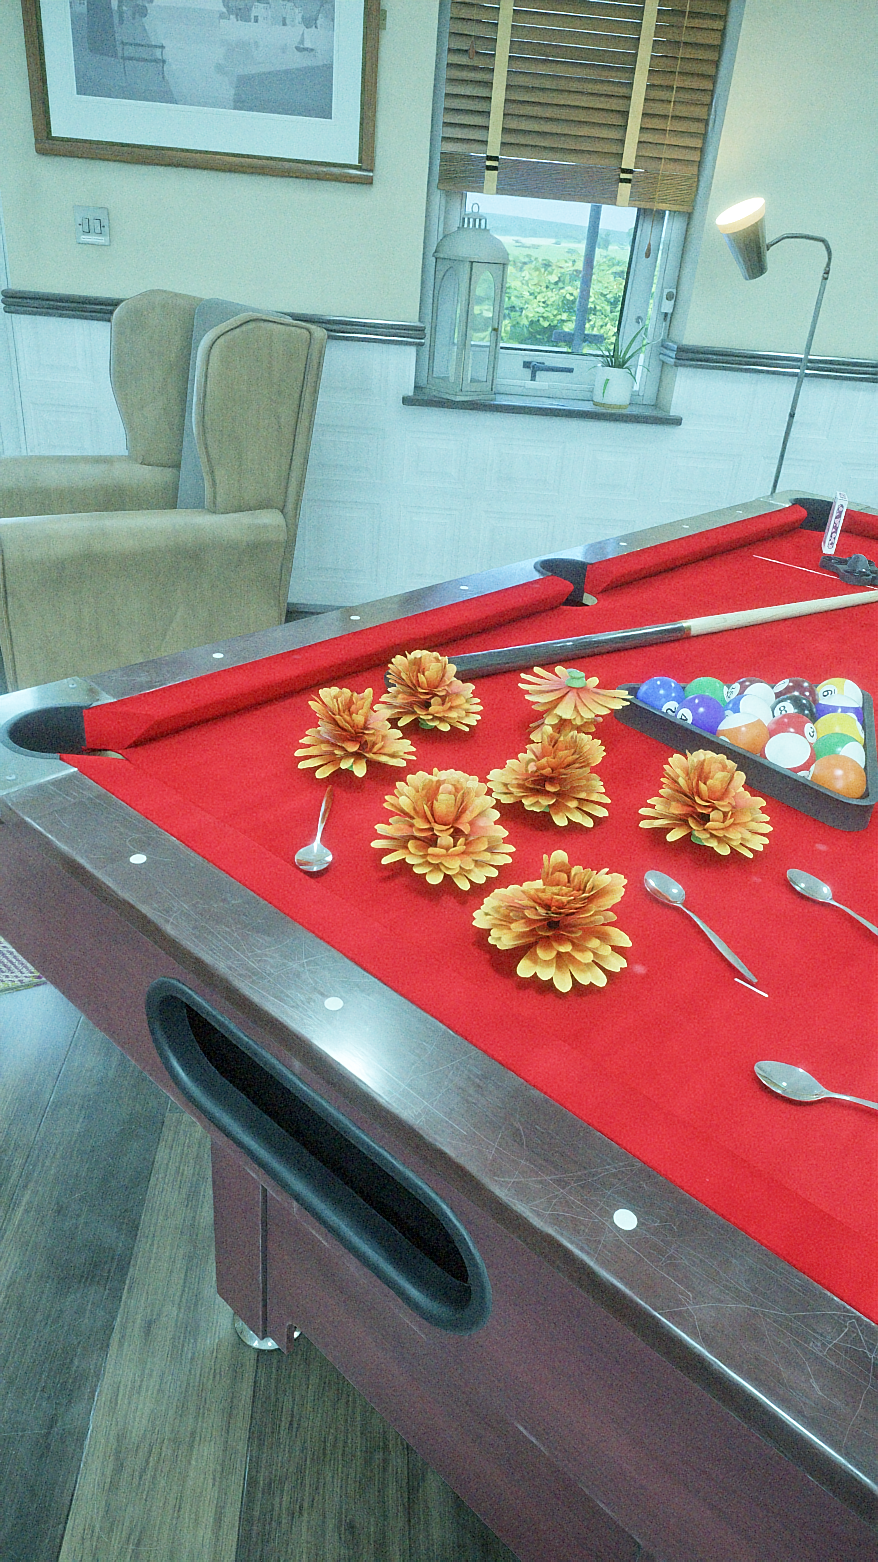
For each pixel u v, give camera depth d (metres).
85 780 0.774
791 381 2.832
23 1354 1.169
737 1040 0.628
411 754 0.939
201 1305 1.238
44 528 1.990
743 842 0.805
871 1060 0.621
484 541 3.019
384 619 1.149
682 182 2.623
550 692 0.953
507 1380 0.521
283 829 0.805
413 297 2.685
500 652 1.119
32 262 2.605
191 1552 1.009
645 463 2.927
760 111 2.512
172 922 0.627
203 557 2.200
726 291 2.711
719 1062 0.609
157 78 2.417
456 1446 0.923
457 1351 0.547
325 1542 1.025
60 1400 1.127
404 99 2.467
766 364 2.785
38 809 0.732
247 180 2.537
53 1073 1.549
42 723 0.875
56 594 2.074
